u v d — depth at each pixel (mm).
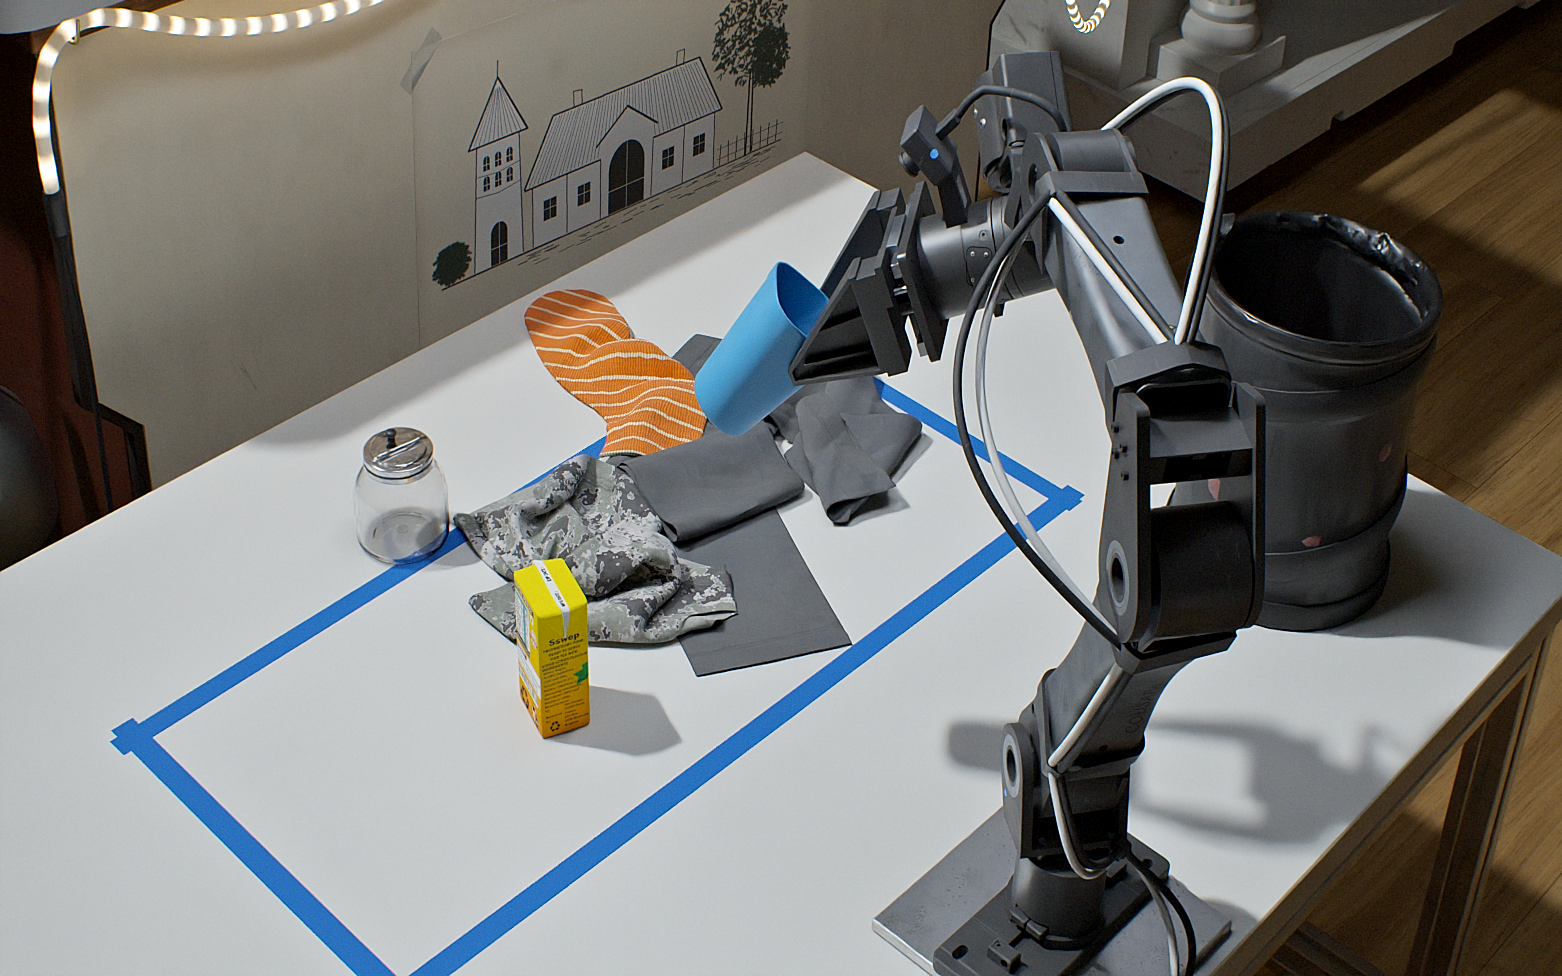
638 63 2347
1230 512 1199
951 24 2747
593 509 1848
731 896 1514
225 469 1872
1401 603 1805
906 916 1495
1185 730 1670
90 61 1836
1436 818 2684
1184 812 1600
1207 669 1728
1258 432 1173
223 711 1634
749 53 2477
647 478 1845
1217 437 1183
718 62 2443
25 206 2037
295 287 2105
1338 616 1770
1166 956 1476
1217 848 1573
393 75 2097
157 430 2042
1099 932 1476
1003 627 1757
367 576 1768
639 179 2419
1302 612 1760
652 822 1567
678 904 1506
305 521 1821
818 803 1590
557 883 1515
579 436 1935
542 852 1538
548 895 1506
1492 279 3733
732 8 2426
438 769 1598
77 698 1636
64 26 1770
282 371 2133
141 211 1935
